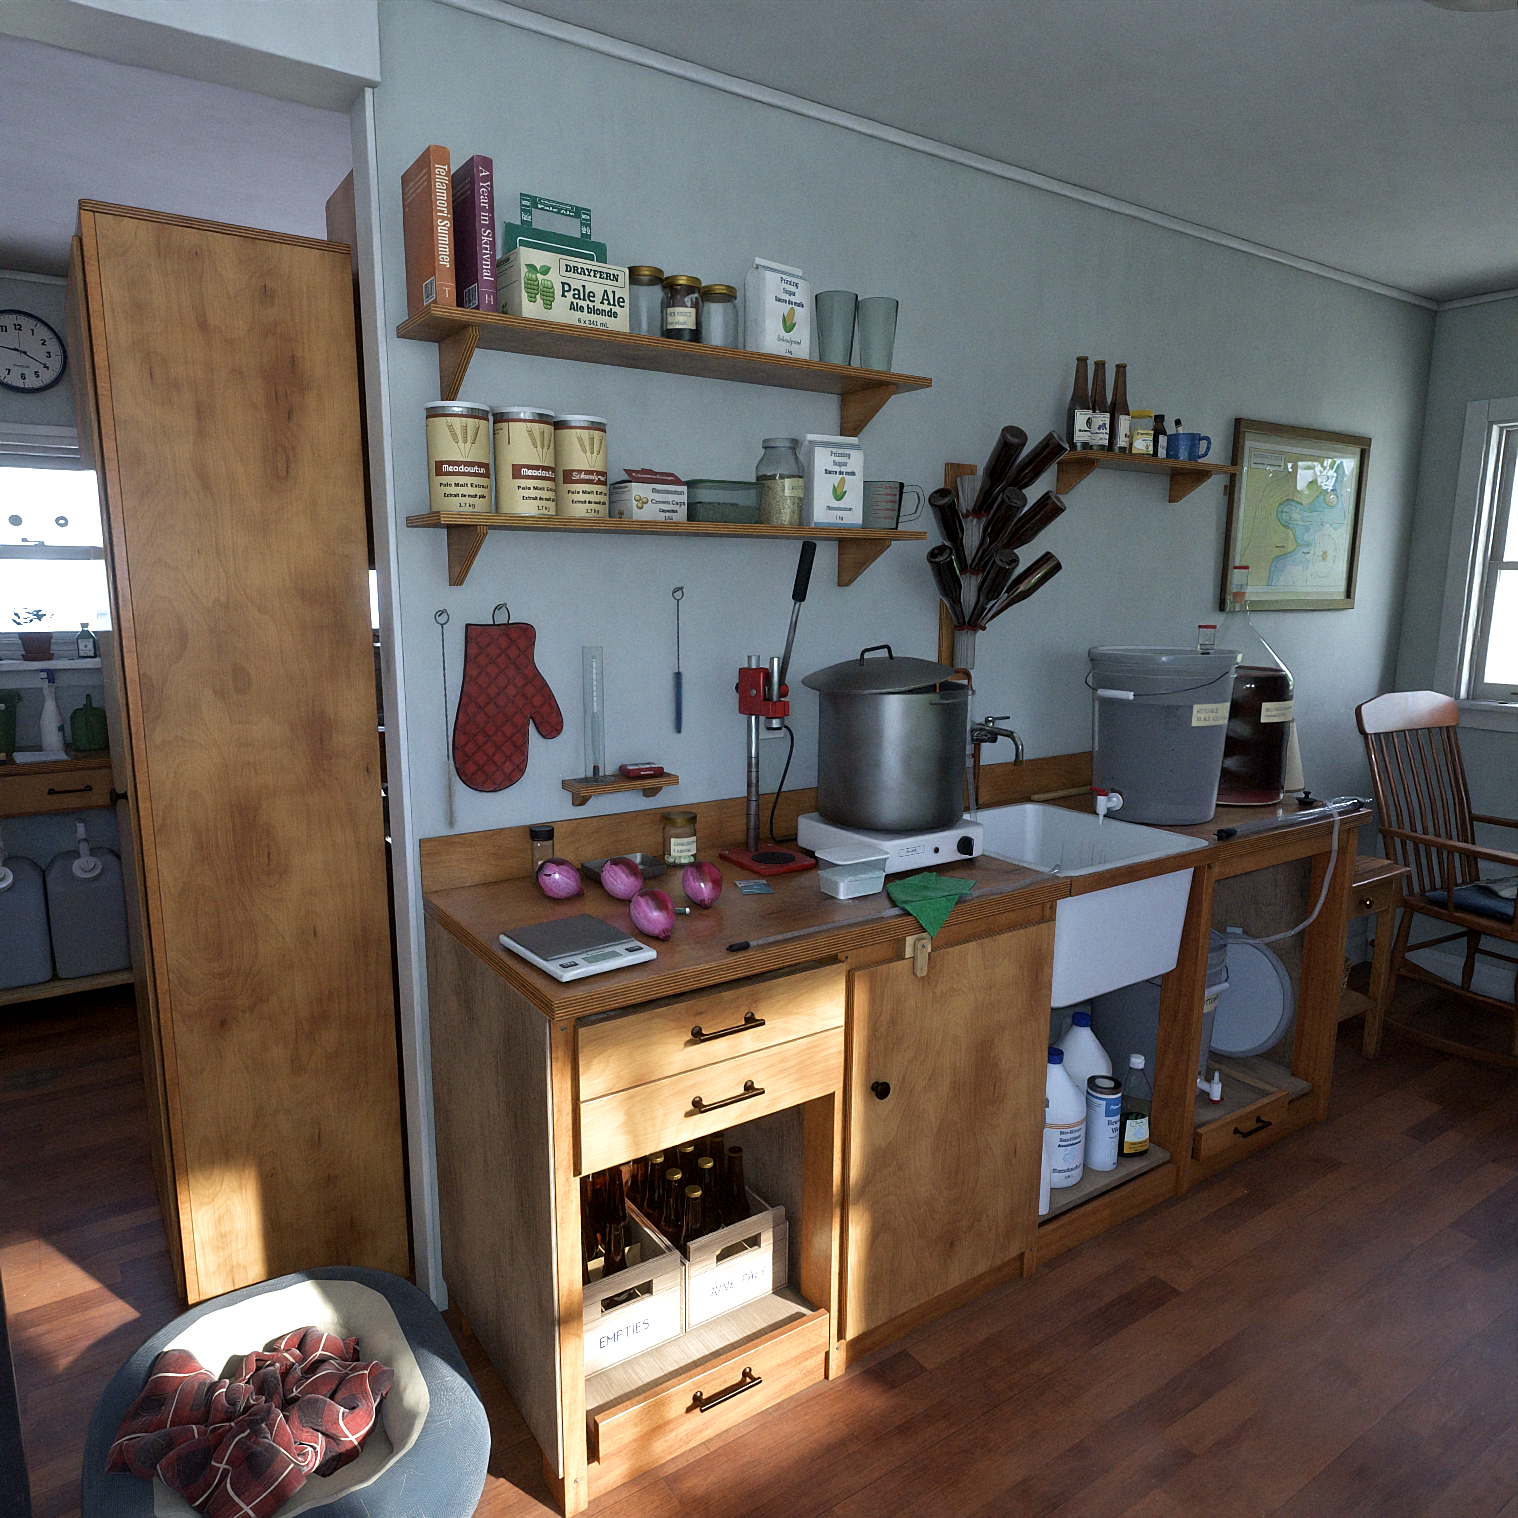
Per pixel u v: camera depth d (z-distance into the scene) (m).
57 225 2.908
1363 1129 2.787
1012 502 2.626
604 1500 1.652
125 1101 2.896
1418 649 3.788
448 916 1.802
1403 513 3.715
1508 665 5.788
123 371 1.673
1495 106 2.130
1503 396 3.499
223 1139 1.932
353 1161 2.076
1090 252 2.649
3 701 3.311
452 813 1.915
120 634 1.751
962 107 2.149
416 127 1.730
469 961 1.728
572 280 1.743
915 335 2.376
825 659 2.369
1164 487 2.951
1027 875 2.056
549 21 1.807
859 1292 1.884
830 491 2.147
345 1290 1.914
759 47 1.911
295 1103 1.996
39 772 3.247
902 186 2.295
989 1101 2.008
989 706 2.688
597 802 2.101
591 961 1.526
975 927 1.945
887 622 2.456
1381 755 3.889
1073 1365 1.942
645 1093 1.562
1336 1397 1.870
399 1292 1.903
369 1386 1.696
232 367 1.757
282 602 1.853
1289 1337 2.018
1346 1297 2.131
